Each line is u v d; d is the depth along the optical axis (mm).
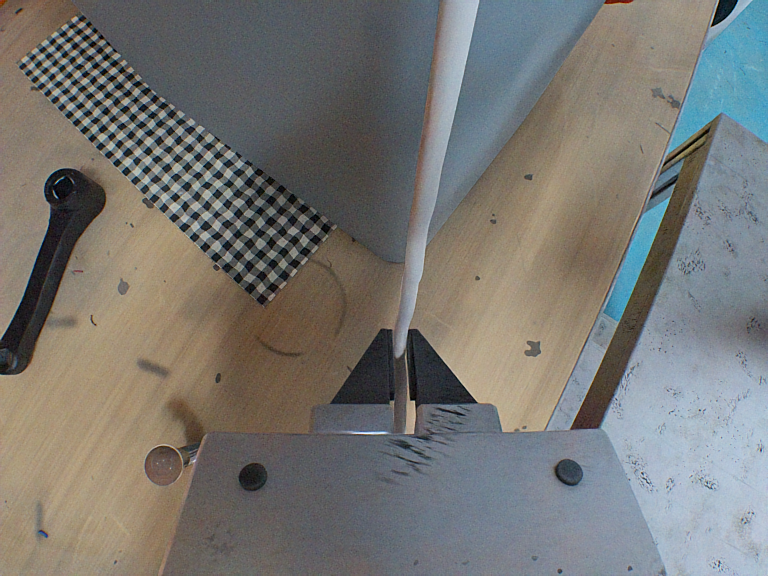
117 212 276
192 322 264
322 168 176
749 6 1546
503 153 303
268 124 170
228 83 156
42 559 226
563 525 79
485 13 62
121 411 249
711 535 333
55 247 251
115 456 243
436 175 72
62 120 288
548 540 77
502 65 79
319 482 86
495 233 289
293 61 103
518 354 272
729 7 1240
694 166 438
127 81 297
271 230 278
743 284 386
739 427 355
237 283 270
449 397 121
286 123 153
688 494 340
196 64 160
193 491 83
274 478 86
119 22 178
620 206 300
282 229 279
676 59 336
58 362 252
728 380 364
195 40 135
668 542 330
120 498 238
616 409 352
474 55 73
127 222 275
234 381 258
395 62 77
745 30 1508
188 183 282
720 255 390
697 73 1429
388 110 95
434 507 82
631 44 335
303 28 85
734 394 361
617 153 310
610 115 317
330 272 276
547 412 265
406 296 110
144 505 238
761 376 367
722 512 338
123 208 276
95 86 294
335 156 150
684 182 444
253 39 106
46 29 305
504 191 296
